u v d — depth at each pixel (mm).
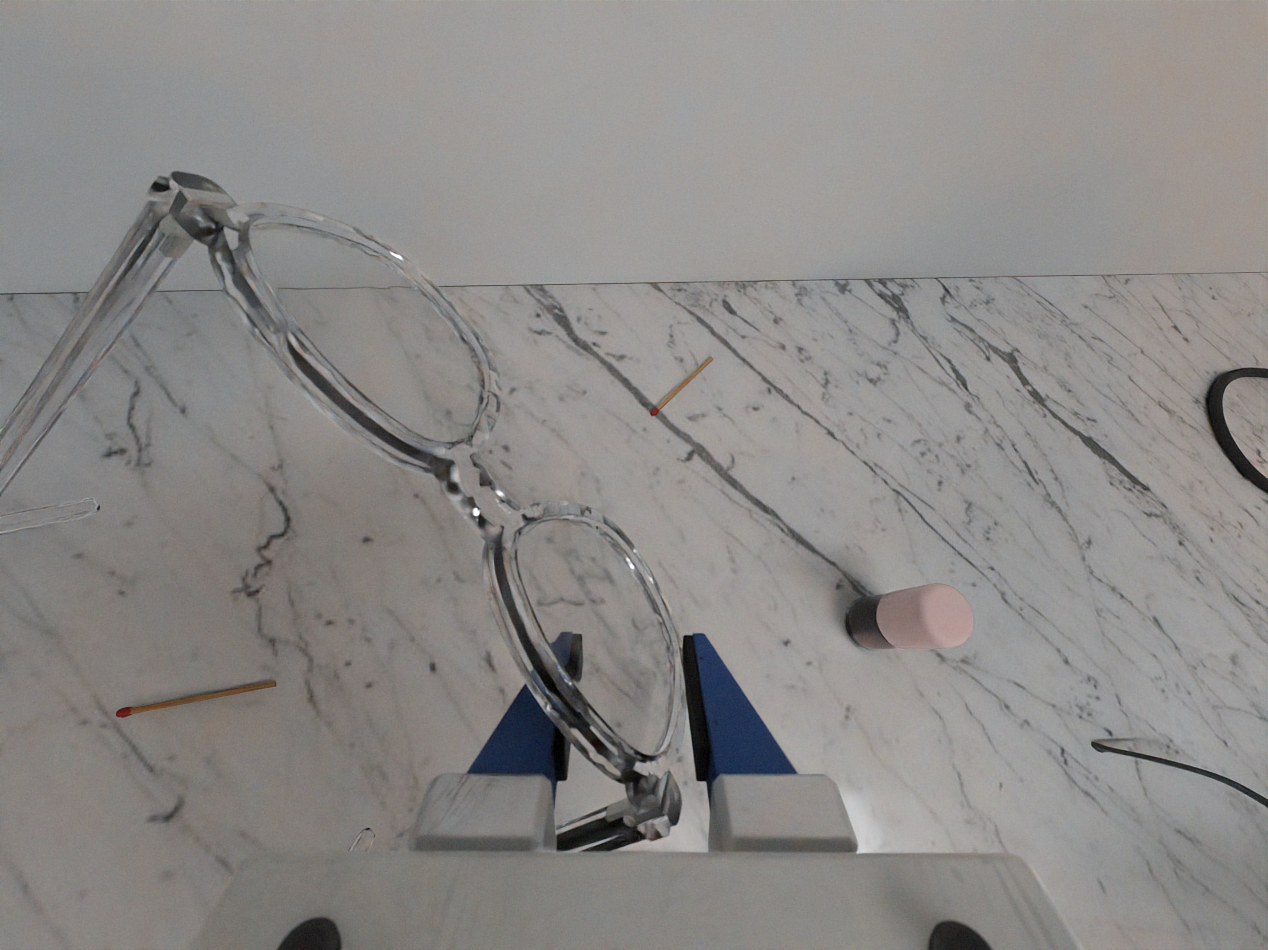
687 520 322
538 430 323
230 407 294
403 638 273
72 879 221
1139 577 370
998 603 343
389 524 290
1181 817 318
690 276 375
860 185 320
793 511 337
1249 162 359
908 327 406
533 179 278
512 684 275
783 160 293
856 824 283
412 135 245
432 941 57
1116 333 447
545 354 341
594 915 59
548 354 342
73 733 236
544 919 59
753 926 58
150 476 276
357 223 286
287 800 242
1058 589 354
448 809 79
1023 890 61
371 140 244
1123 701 336
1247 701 353
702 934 57
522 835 75
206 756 242
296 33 200
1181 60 275
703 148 277
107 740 237
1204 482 410
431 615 279
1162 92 292
